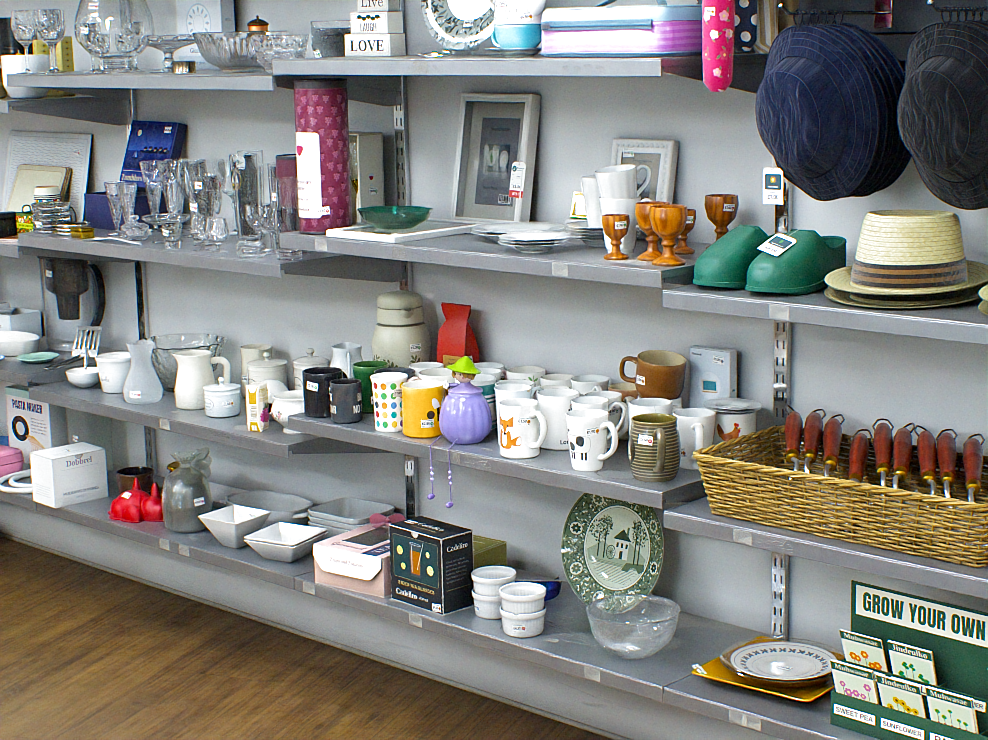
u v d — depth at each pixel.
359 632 4.290
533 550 3.845
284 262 3.742
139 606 4.688
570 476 3.242
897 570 2.792
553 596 3.651
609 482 3.179
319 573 3.789
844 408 3.246
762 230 3.064
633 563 3.546
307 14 4.089
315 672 4.180
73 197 4.783
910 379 3.142
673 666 3.262
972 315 2.705
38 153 4.907
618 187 3.218
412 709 3.941
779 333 3.303
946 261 2.812
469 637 3.491
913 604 2.891
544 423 3.324
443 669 4.102
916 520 2.785
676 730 3.640
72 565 5.061
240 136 4.321
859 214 3.163
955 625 2.840
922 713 2.845
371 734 3.806
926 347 3.110
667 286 3.485
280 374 4.143
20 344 4.700
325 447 3.876
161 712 3.954
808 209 3.235
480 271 3.830
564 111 3.600
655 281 3.039
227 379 4.182
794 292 2.924
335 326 4.184
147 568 4.873
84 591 4.823
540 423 3.323
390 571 3.697
